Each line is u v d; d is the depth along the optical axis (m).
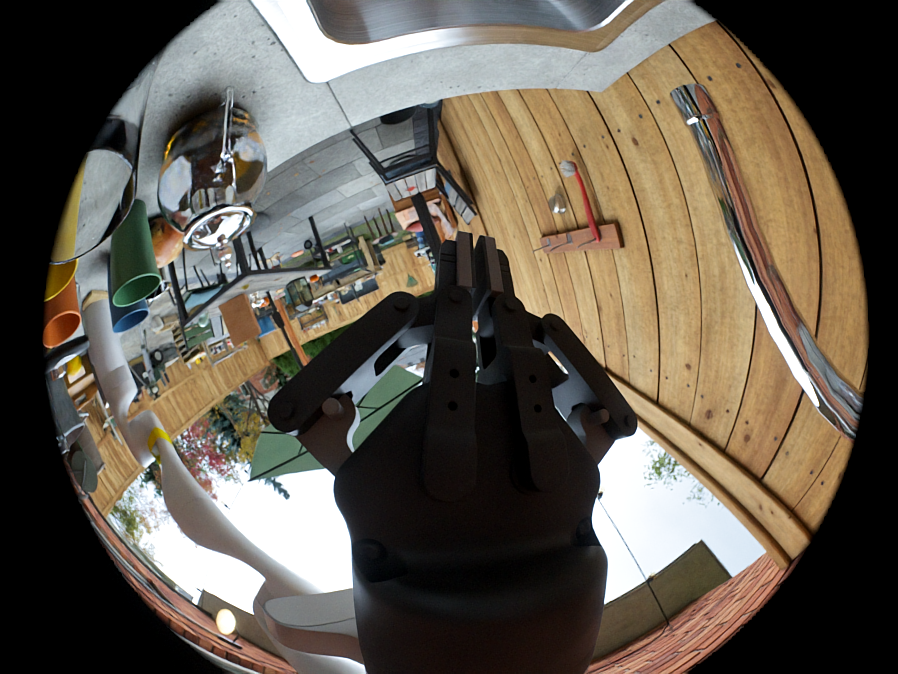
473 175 1.451
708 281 0.316
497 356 0.084
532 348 0.079
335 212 2.761
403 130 1.525
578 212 0.668
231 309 1.443
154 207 0.131
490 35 0.137
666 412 0.535
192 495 0.170
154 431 0.193
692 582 0.476
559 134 0.540
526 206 0.986
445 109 1.257
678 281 0.400
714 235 0.263
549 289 1.131
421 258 7.986
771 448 0.167
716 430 0.347
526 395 0.068
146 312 0.185
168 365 3.318
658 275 0.458
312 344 9.095
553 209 0.750
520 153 0.800
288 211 2.031
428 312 0.087
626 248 0.534
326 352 0.066
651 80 0.181
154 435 0.189
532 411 0.066
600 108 0.348
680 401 0.479
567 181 0.639
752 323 0.228
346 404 0.068
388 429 0.062
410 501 0.053
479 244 0.113
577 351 0.087
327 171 1.683
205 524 0.148
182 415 3.592
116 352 0.148
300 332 8.136
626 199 0.452
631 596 0.686
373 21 0.101
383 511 0.050
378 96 0.222
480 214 1.711
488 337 0.101
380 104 0.242
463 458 0.054
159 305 1.651
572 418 0.087
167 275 1.345
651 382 0.597
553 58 0.185
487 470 0.061
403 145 1.782
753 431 0.228
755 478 0.193
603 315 0.768
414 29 0.115
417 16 0.105
